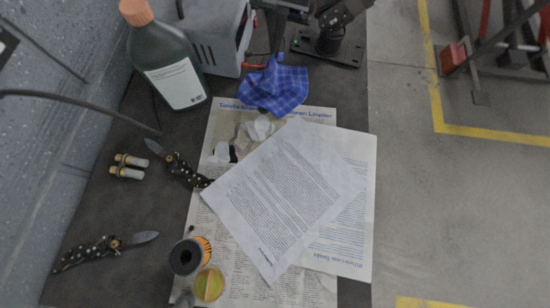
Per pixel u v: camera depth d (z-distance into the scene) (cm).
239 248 42.2
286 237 42.8
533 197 135.6
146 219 43.8
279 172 47.2
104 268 40.8
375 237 126.6
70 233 42.7
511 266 122.4
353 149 49.3
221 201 44.8
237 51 47.3
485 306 115.8
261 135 50.2
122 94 54.3
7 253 34.5
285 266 41.0
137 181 46.3
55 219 41.2
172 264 34.9
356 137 50.3
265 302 39.3
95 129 47.6
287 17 41.0
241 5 45.3
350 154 48.9
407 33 179.7
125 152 48.5
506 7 171.2
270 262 41.3
